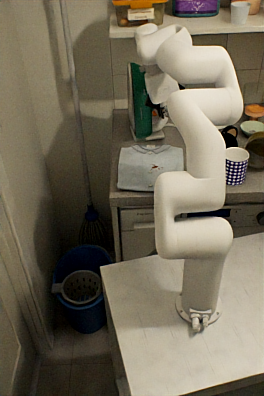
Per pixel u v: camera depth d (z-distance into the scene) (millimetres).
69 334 1905
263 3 1472
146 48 1110
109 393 1680
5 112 1340
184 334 1015
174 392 903
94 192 2032
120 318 1059
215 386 914
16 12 1476
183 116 831
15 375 1517
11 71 1426
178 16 1377
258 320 1039
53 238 2033
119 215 1378
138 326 1038
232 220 1385
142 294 1117
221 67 908
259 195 1261
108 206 2094
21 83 1551
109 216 2140
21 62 1563
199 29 1276
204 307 1005
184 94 852
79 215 2131
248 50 1577
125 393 1530
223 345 988
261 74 1641
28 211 1578
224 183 861
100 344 1858
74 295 1853
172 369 945
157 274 1171
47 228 1904
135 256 1504
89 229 2041
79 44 1555
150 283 1146
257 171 1337
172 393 901
